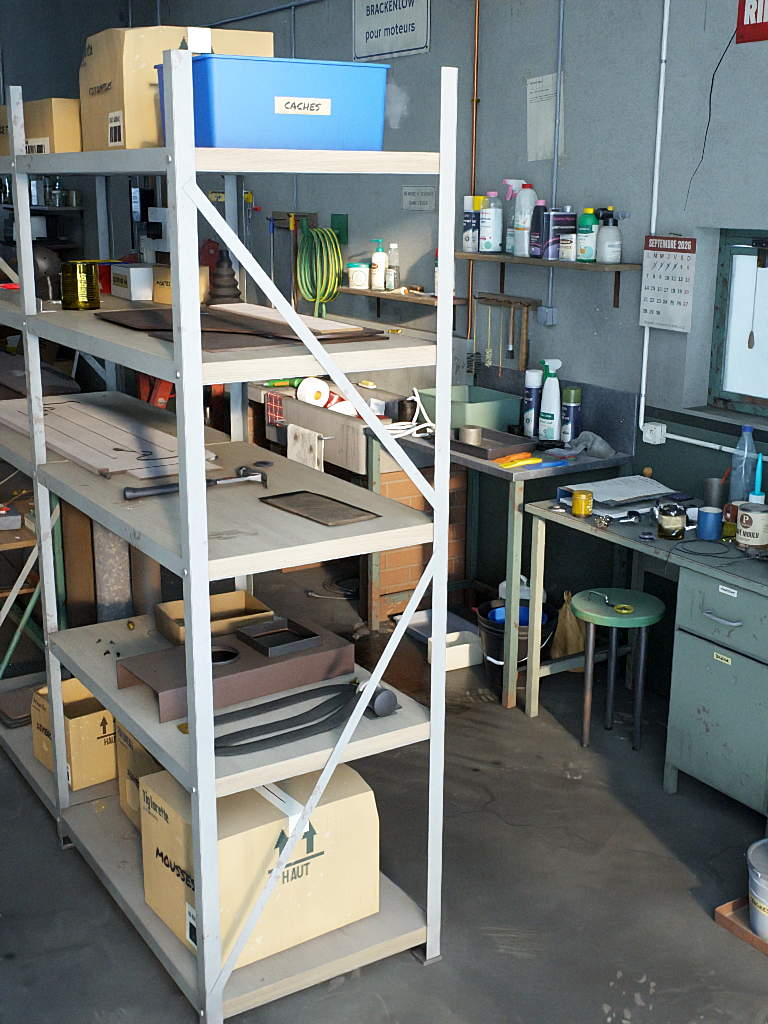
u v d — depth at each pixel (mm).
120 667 2882
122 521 2613
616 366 4383
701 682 3486
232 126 2312
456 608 5305
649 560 4302
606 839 3439
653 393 4245
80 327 2786
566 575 4777
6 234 9624
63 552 4096
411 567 5160
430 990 2792
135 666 2837
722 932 3015
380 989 2794
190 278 2189
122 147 2624
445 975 2845
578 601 3928
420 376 5382
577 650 4556
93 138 2851
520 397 4758
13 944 2952
